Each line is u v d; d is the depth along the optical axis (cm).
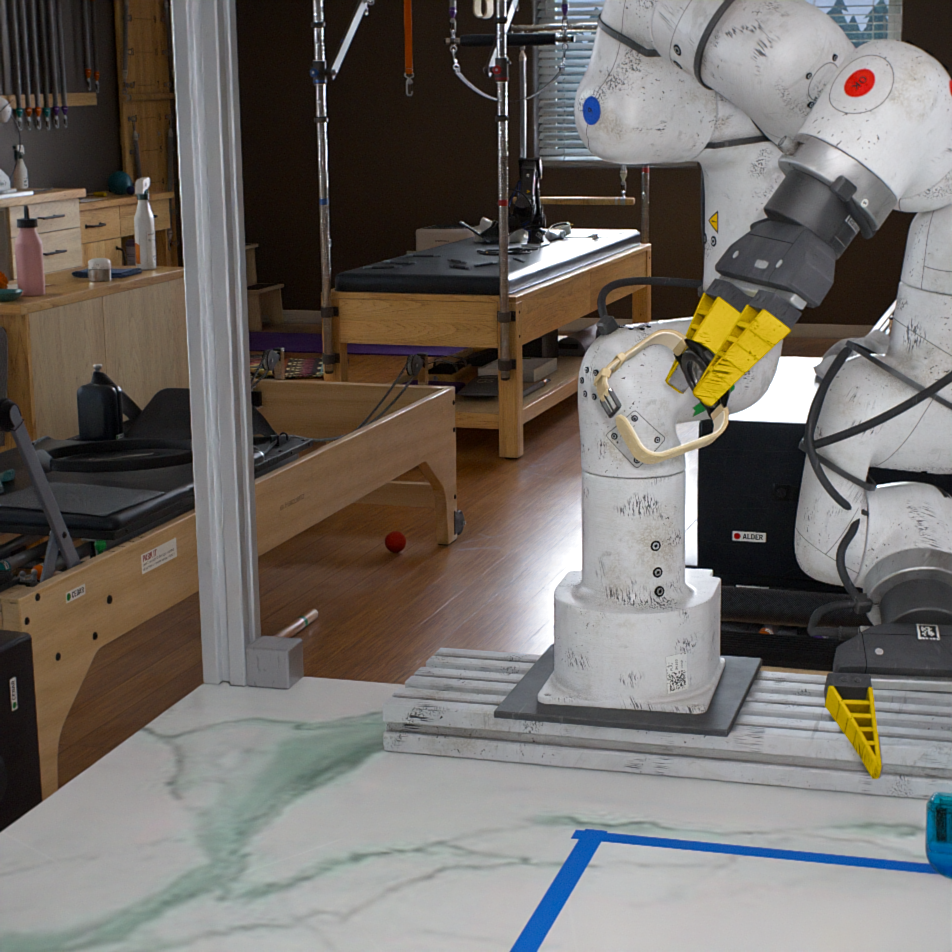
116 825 134.9
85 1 910.4
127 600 372.8
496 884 124.2
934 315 134.8
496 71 641.7
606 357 141.2
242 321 160.7
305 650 457.8
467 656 159.6
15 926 119.1
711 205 148.4
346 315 686.2
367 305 682.9
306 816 136.0
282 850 130.1
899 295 137.7
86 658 358.7
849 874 124.9
